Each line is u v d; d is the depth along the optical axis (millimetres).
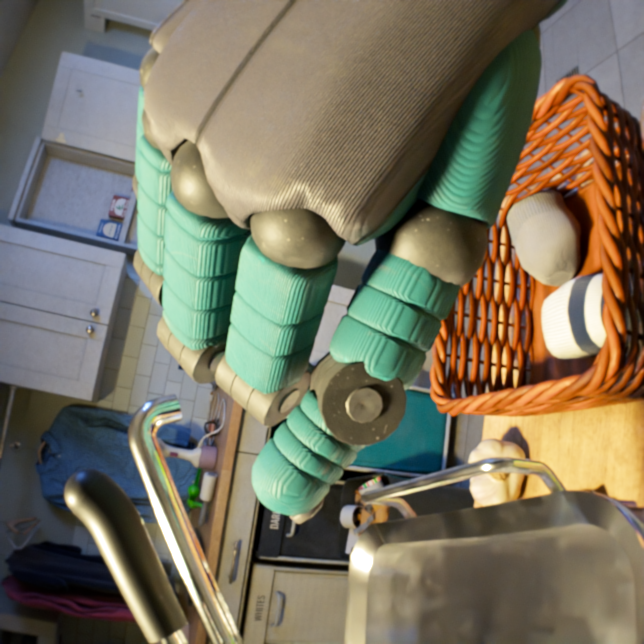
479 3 77
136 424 171
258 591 1979
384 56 77
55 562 1936
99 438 2270
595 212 471
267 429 2063
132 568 137
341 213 83
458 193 90
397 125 79
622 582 137
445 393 474
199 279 105
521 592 175
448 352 2345
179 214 98
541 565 170
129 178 2591
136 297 2522
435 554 232
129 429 172
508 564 186
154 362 2506
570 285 409
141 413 174
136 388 2456
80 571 1917
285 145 79
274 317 95
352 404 97
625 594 134
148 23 2564
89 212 2494
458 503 1642
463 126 86
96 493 141
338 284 2930
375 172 81
